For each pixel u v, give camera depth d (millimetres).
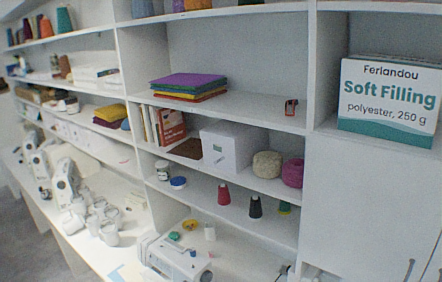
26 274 2232
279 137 1219
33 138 2637
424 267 677
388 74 640
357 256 811
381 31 817
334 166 761
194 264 1123
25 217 3047
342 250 840
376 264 777
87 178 2401
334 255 867
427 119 612
